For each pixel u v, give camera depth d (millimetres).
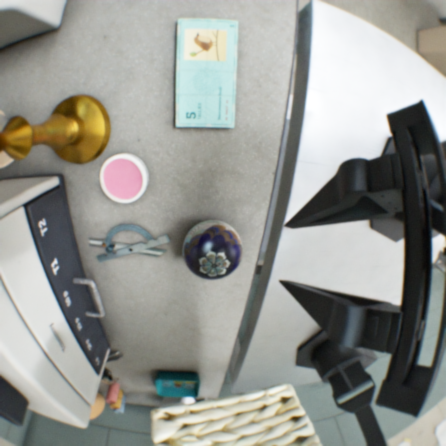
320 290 132
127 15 169
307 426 137
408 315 65
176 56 199
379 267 368
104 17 166
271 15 178
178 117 224
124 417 531
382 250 349
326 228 318
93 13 160
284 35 190
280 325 416
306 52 216
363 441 428
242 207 286
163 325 382
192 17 178
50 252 217
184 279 334
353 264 357
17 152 125
